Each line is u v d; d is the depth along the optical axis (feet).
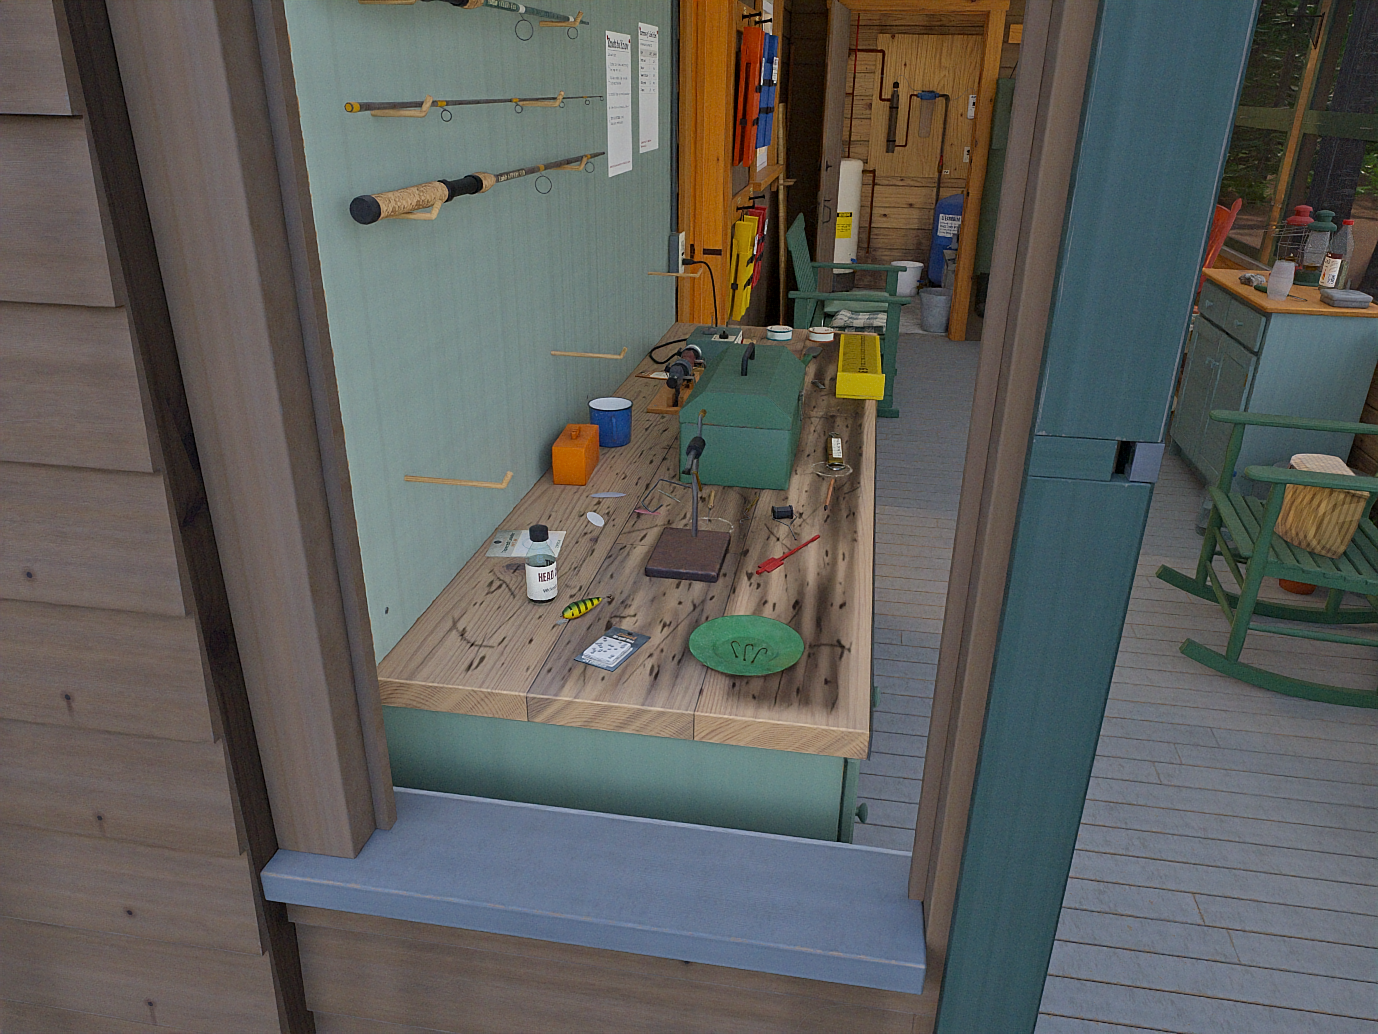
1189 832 7.542
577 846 3.576
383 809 3.595
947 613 2.916
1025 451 2.515
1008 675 2.682
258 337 2.731
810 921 3.276
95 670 3.109
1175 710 9.022
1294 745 8.572
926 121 25.400
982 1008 3.182
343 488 3.092
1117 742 8.565
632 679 3.984
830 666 4.098
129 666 3.082
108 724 3.173
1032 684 2.681
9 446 2.799
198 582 2.985
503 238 5.016
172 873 3.443
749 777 3.904
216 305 2.712
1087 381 2.334
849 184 25.029
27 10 2.308
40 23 2.314
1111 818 7.671
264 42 2.568
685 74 9.411
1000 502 2.580
